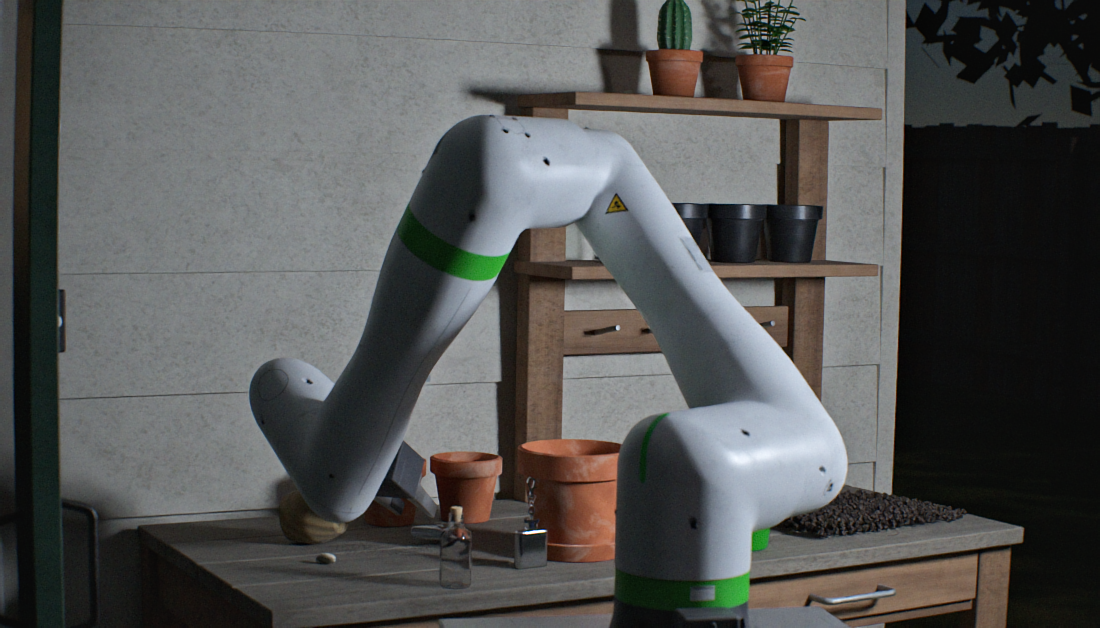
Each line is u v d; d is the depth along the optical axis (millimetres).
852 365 3216
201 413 2623
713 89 3020
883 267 3222
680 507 1729
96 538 1633
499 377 2854
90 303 2527
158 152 2562
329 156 2694
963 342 12102
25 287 1564
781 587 2482
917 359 12593
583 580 2295
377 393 2036
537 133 1946
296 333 2685
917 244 12501
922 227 12517
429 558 2406
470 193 1902
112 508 2558
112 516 2558
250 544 2460
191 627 2413
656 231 2001
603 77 2914
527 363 2818
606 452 2511
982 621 2679
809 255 2966
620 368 2964
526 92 2845
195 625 2396
